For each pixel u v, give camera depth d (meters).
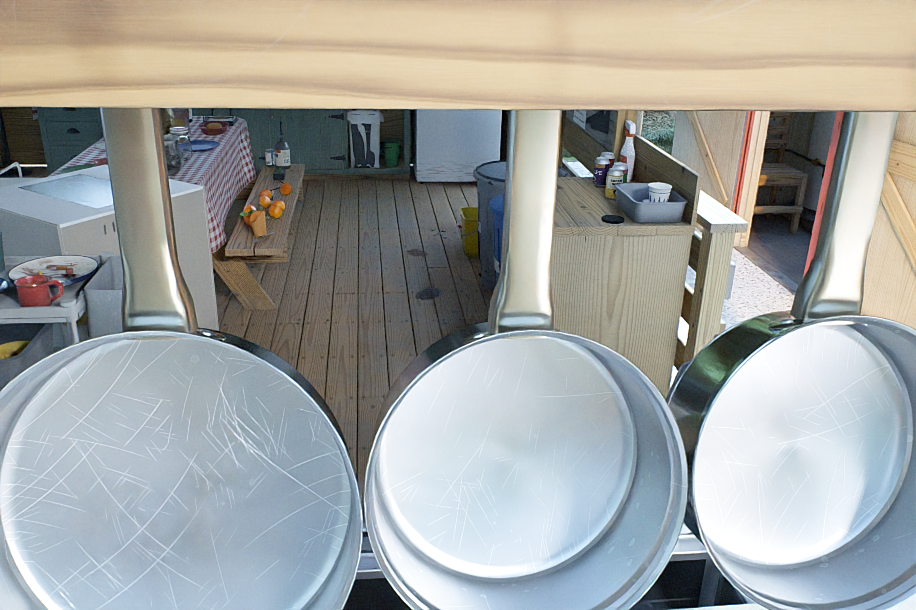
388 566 0.549
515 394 0.640
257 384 0.585
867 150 0.532
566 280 3.100
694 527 0.600
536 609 0.601
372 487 0.550
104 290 2.413
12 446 0.567
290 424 0.591
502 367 0.637
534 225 0.526
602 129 4.043
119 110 0.471
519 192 0.517
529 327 0.553
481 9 0.436
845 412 0.656
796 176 5.808
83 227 2.985
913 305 3.640
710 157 5.751
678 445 0.559
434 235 5.733
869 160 0.535
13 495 0.573
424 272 5.069
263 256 4.394
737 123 5.414
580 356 0.642
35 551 0.580
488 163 4.817
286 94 0.442
